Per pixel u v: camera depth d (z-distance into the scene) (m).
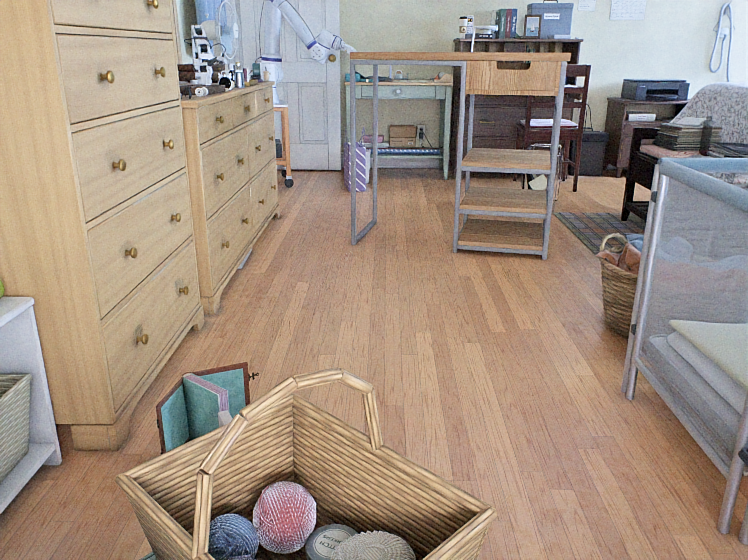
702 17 5.318
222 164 2.650
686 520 1.441
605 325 2.460
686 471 1.609
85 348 1.585
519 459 1.649
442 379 2.048
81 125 1.473
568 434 1.758
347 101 5.030
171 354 2.082
